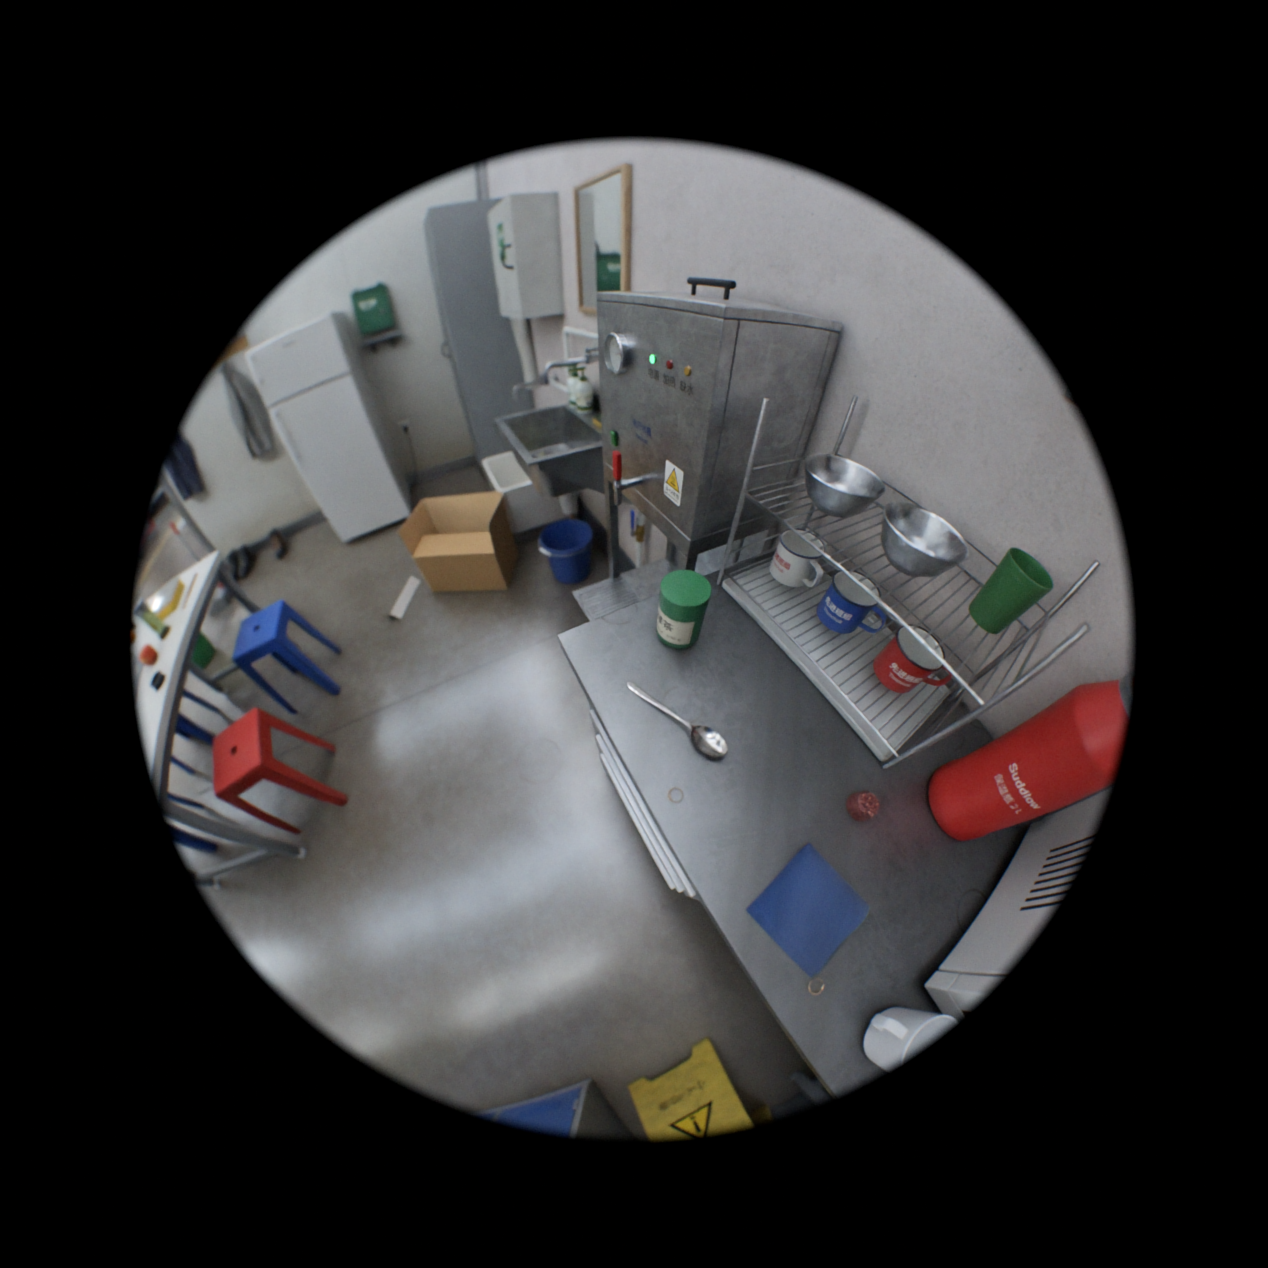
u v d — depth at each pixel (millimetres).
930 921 330
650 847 732
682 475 622
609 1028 775
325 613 1762
